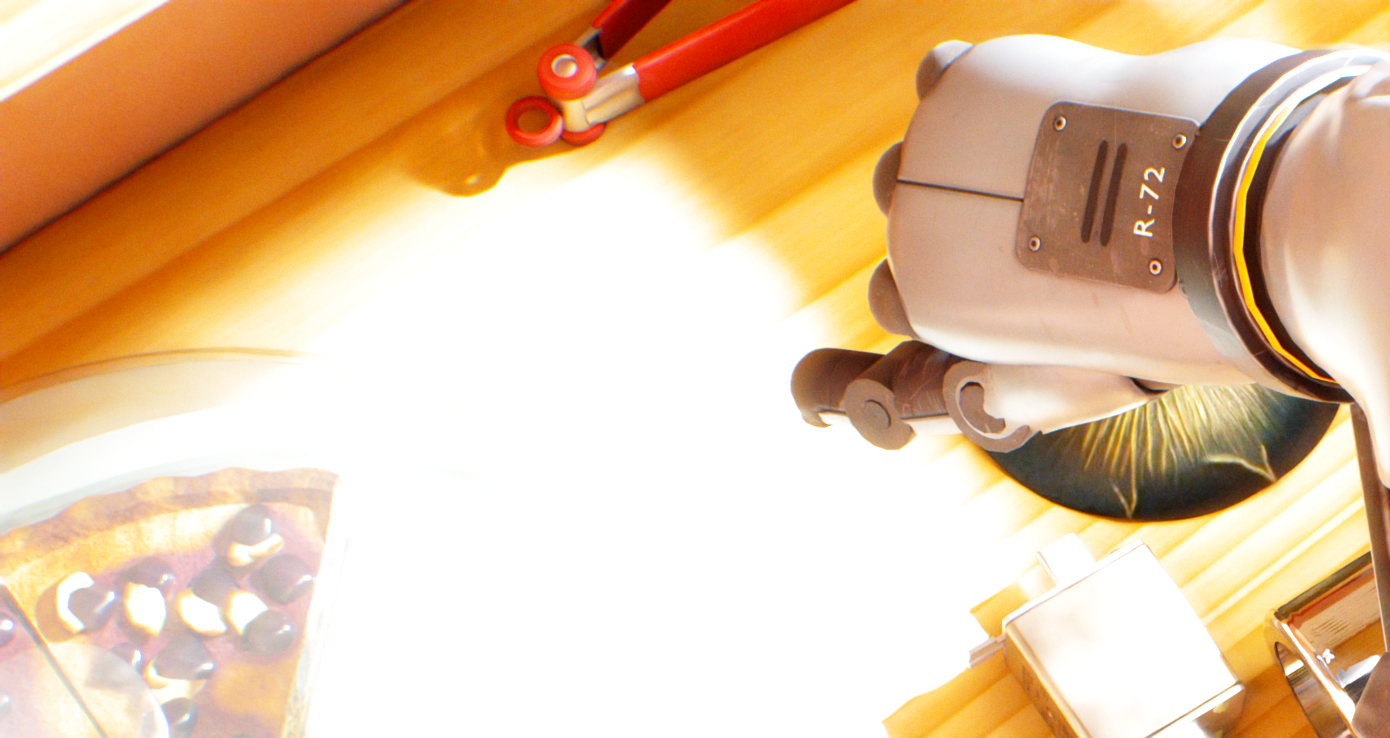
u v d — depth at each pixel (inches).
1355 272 19.02
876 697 30.72
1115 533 31.62
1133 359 22.81
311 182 32.20
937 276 23.56
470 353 31.66
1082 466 31.46
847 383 25.56
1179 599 30.18
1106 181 22.48
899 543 31.35
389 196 32.23
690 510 31.26
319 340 31.55
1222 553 31.65
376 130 32.49
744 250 32.40
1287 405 31.87
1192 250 21.07
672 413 31.63
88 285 31.53
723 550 31.14
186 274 31.68
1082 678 29.78
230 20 31.44
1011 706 30.82
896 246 23.89
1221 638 31.31
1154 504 31.57
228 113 32.65
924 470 31.67
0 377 31.07
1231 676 29.93
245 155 32.24
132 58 30.82
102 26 14.69
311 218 32.05
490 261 32.07
